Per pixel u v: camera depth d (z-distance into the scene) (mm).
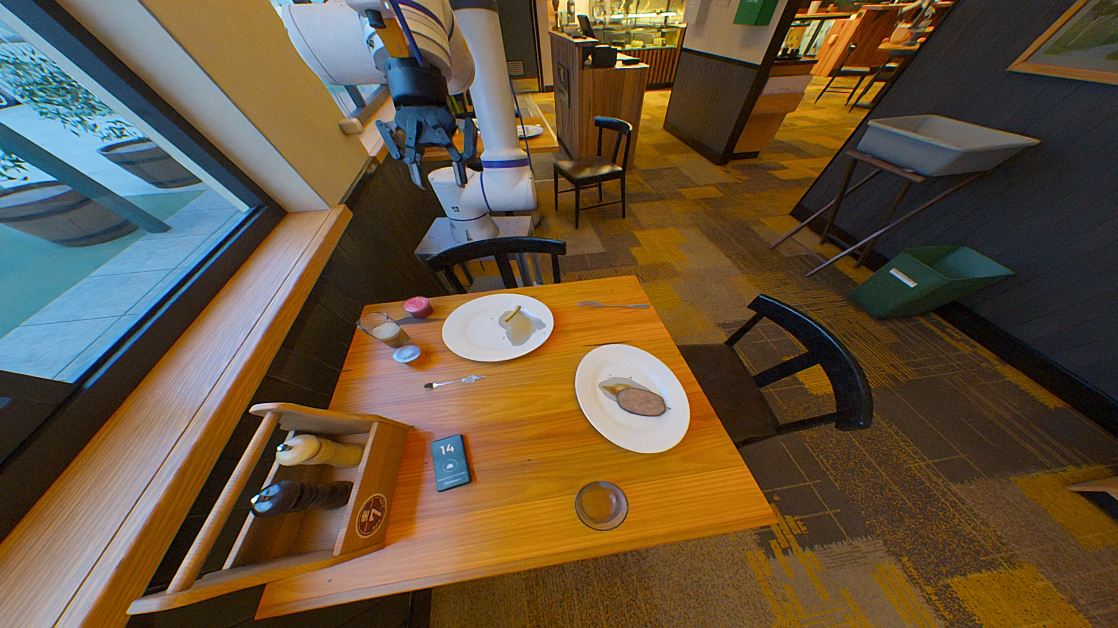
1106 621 857
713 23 2784
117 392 462
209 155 688
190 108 639
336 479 512
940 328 1596
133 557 340
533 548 452
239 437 504
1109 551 961
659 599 912
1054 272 1259
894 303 1534
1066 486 1079
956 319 1583
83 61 531
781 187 2770
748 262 2024
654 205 2598
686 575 948
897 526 1019
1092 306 1190
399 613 787
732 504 484
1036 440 1197
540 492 502
